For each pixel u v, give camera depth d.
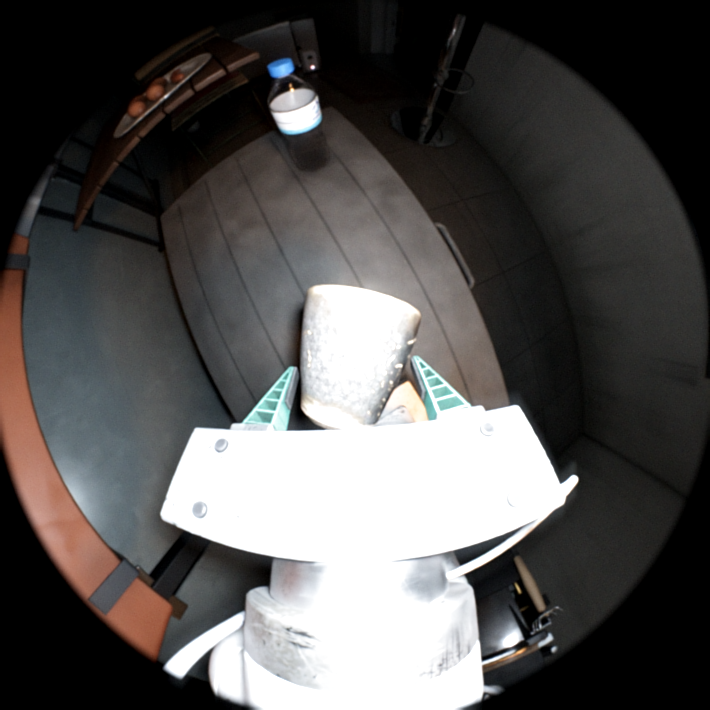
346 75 0.573
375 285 0.290
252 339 0.308
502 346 0.839
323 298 0.116
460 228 0.768
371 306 0.110
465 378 0.305
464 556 0.393
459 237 0.775
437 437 0.063
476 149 0.673
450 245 0.310
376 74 0.561
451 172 0.718
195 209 0.275
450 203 0.750
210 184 0.266
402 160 0.721
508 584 0.234
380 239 0.280
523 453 0.052
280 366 0.313
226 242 0.285
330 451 0.064
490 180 0.707
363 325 0.112
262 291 0.297
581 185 0.330
